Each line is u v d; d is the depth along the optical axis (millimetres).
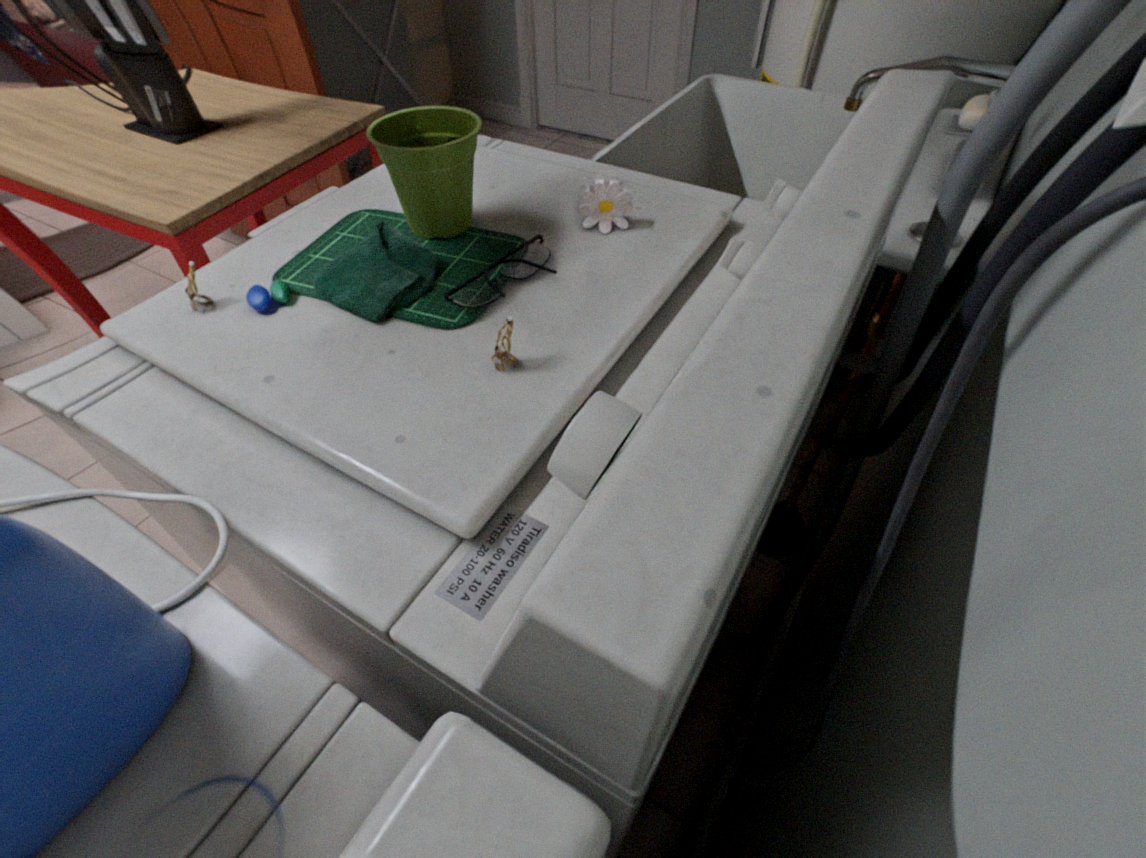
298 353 536
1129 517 238
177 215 682
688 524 233
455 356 528
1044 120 894
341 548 425
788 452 270
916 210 850
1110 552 238
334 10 2568
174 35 1920
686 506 239
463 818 167
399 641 380
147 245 2495
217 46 1851
